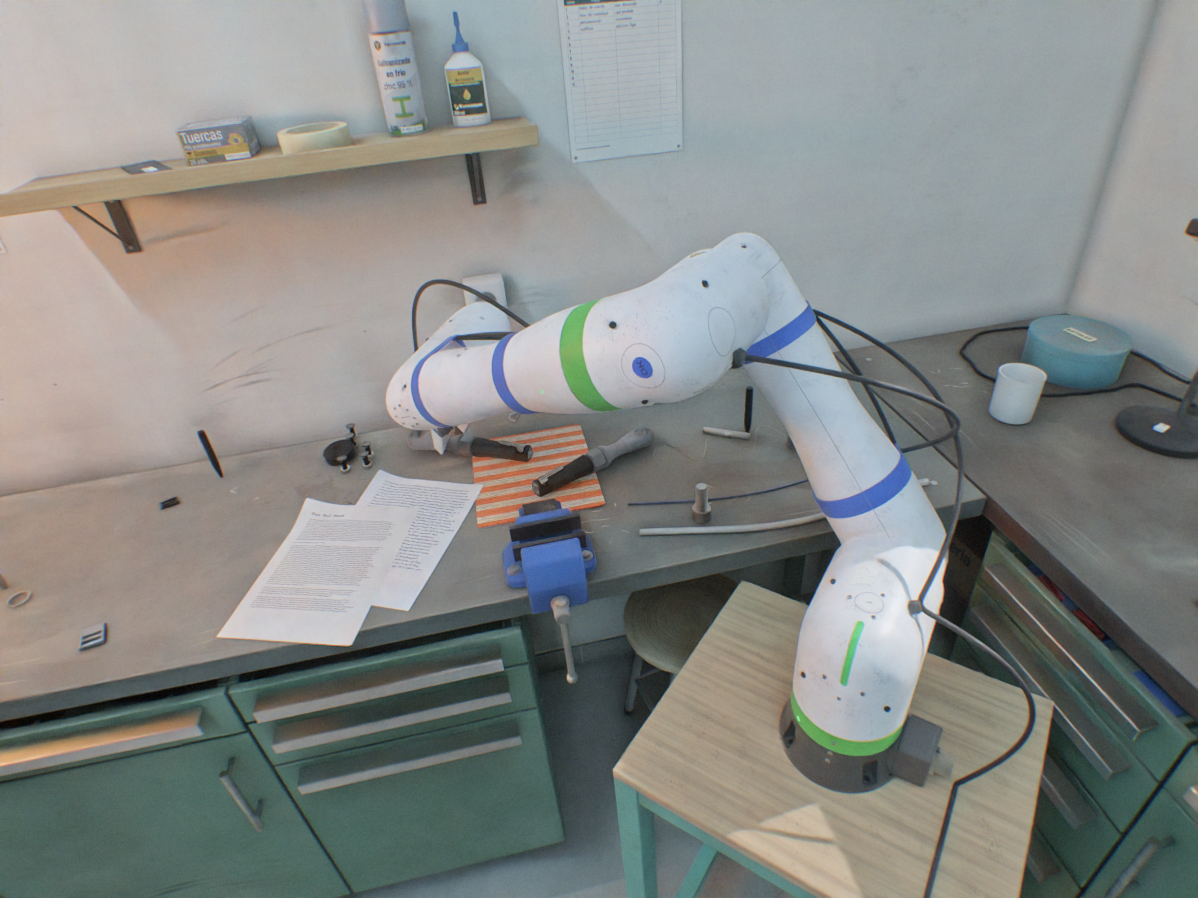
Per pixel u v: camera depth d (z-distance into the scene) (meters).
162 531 1.201
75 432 1.316
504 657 1.100
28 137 1.047
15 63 0.994
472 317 1.028
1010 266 1.586
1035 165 1.458
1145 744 0.914
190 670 0.958
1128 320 1.526
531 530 0.967
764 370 0.830
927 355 1.537
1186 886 0.881
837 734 0.790
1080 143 1.453
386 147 1.012
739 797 0.837
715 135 1.282
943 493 1.146
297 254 1.234
